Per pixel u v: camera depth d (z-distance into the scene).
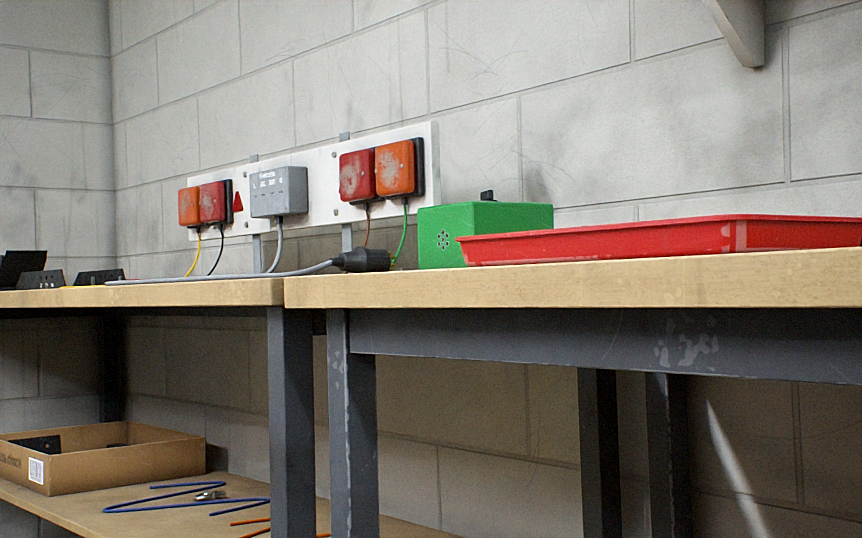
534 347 0.918
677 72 1.506
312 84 2.320
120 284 1.664
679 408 1.460
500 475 1.823
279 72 2.438
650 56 1.545
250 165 2.124
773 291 0.672
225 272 2.678
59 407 3.165
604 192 1.619
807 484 1.349
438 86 1.954
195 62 2.799
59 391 3.166
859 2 1.291
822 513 1.334
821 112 1.328
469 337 0.990
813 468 1.342
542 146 1.729
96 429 2.962
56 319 3.167
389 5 2.078
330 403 1.184
